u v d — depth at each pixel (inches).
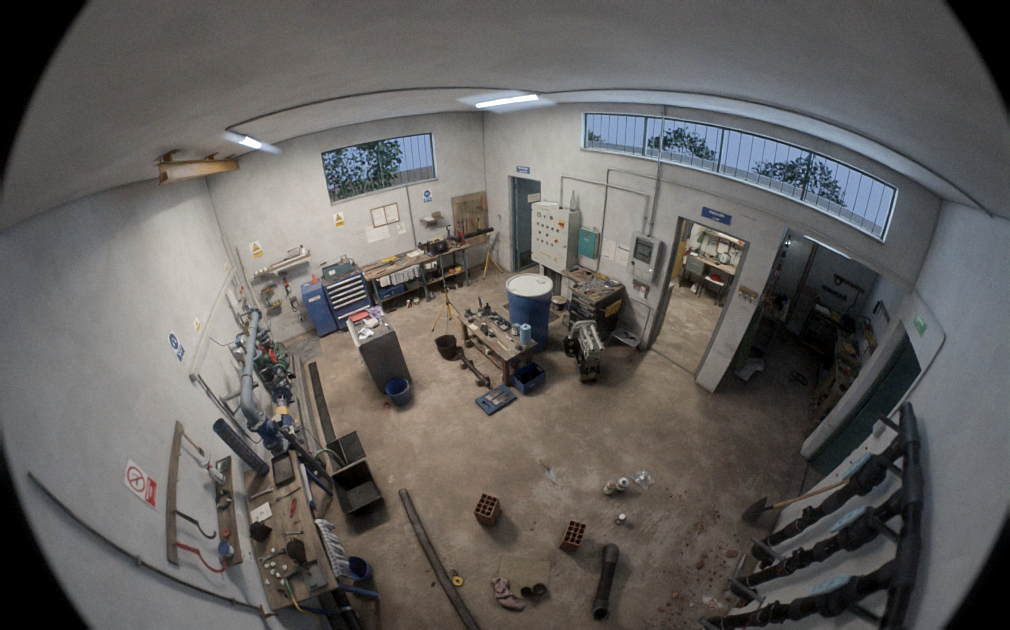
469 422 128.06
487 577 72.99
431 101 109.30
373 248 192.94
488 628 57.74
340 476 94.77
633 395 137.80
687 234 213.07
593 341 136.53
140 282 38.69
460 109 164.29
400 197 188.75
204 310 80.73
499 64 53.46
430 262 199.69
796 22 10.32
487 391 143.43
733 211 96.90
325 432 118.14
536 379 141.69
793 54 16.81
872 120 19.20
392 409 132.77
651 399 134.78
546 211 171.80
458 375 152.47
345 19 19.06
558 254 178.35
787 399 121.66
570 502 96.00
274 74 27.06
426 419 128.83
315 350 167.28
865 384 62.50
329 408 130.32
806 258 145.16
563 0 21.08
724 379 140.70
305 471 74.47
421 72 53.73
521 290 147.35
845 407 71.40
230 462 54.22
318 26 18.36
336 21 18.79
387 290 192.82
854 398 67.39
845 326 119.55
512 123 175.55
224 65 15.93
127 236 32.44
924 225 30.60
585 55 44.01
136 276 36.84
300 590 40.51
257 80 26.06
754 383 135.29
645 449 112.32
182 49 7.71
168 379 44.41
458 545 82.39
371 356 125.89
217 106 27.16
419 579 70.52
